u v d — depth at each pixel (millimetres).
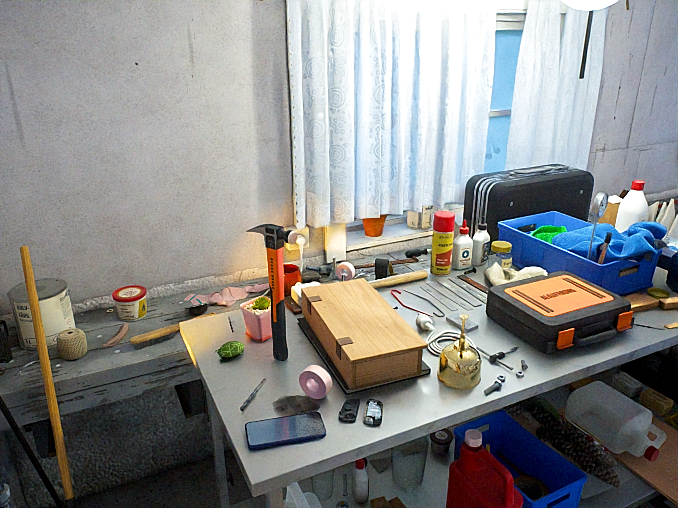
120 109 1693
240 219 1989
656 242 1615
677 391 2155
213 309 1864
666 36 2620
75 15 1560
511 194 2048
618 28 2471
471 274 1781
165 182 1827
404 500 1710
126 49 1645
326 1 1839
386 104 2345
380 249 2312
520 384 1235
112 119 1692
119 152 1733
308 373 1172
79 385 1518
